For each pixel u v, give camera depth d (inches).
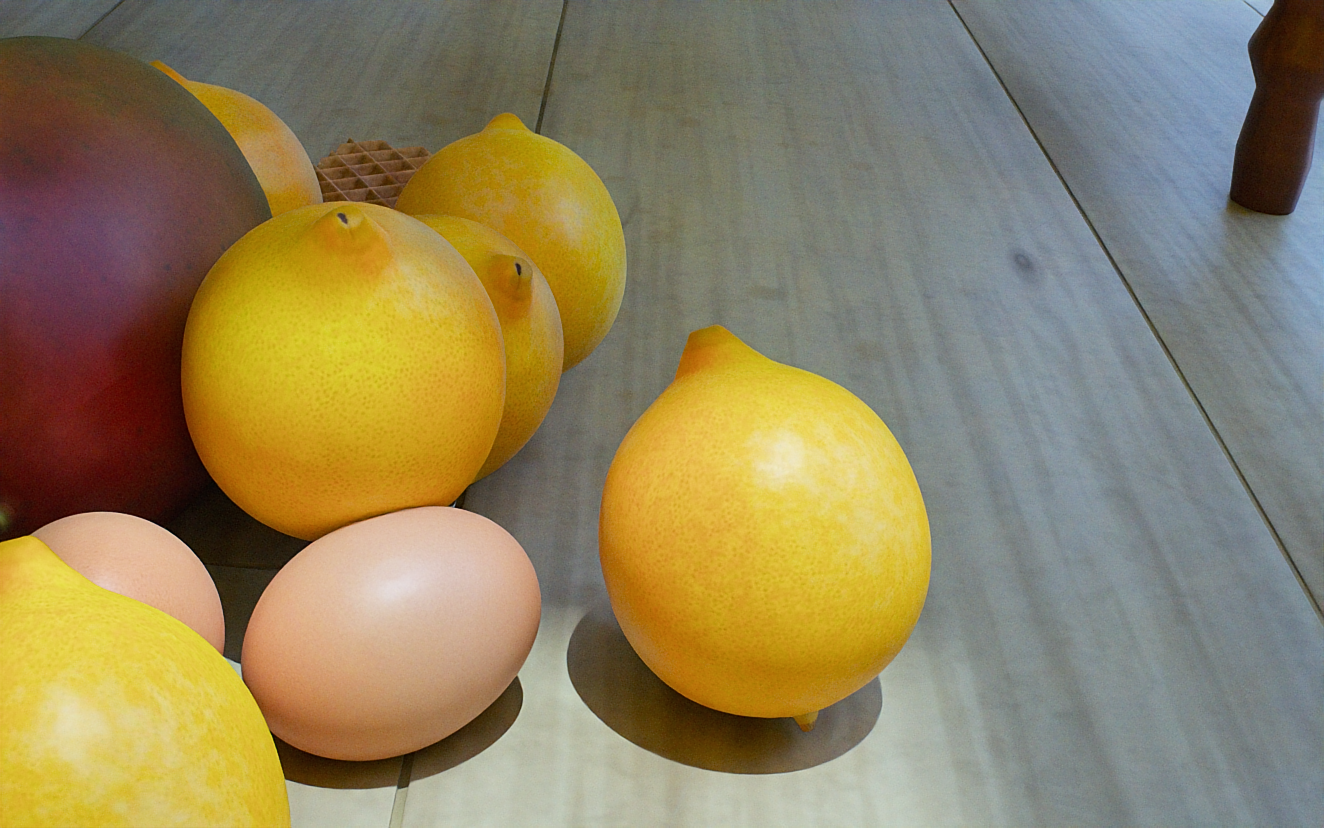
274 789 9.26
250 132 16.83
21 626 8.80
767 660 11.55
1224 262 22.72
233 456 11.70
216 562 14.05
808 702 11.94
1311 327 20.96
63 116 12.49
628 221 21.78
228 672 9.42
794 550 11.36
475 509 15.16
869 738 12.74
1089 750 12.82
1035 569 15.14
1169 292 21.51
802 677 11.66
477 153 16.41
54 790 8.22
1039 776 12.49
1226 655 14.15
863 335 19.33
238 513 14.70
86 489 12.01
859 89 28.24
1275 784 12.60
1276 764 12.83
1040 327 20.04
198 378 11.70
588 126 25.08
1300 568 15.58
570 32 29.69
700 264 20.73
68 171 12.12
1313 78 23.55
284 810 9.36
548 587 14.17
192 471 12.96
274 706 11.32
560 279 16.10
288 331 11.31
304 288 11.35
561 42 29.06
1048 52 31.97
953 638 14.05
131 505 12.47
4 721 8.33
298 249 11.43
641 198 22.58
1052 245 22.56
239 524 14.54
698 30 30.64
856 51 30.43
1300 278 22.50
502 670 11.76
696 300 19.75
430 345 11.59
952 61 30.53
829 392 12.09
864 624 11.61
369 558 11.45
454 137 24.09
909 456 16.84
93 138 12.52
